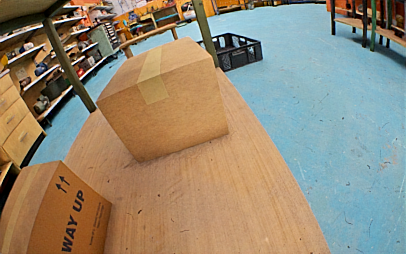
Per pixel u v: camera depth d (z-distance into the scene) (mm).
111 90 312
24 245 82
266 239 193
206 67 299
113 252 221
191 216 264
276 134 585
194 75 304
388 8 539
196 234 234
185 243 224
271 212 227
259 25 2207
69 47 2146
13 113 886
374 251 120
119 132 344
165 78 297
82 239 192
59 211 177
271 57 1143
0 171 655
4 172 650
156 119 343
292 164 466
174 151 405
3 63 909
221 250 201
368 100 511
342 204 292
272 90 811
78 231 194
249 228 218
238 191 279
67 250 148
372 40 769
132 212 295
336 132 481
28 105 1462
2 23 211
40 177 196
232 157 346
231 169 323
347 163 374
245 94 851
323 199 335
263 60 1133
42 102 1488
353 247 179
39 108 1422
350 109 527
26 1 248
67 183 220
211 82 318
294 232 184
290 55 1095
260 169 301
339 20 1093
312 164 435
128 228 264
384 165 281
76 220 203
